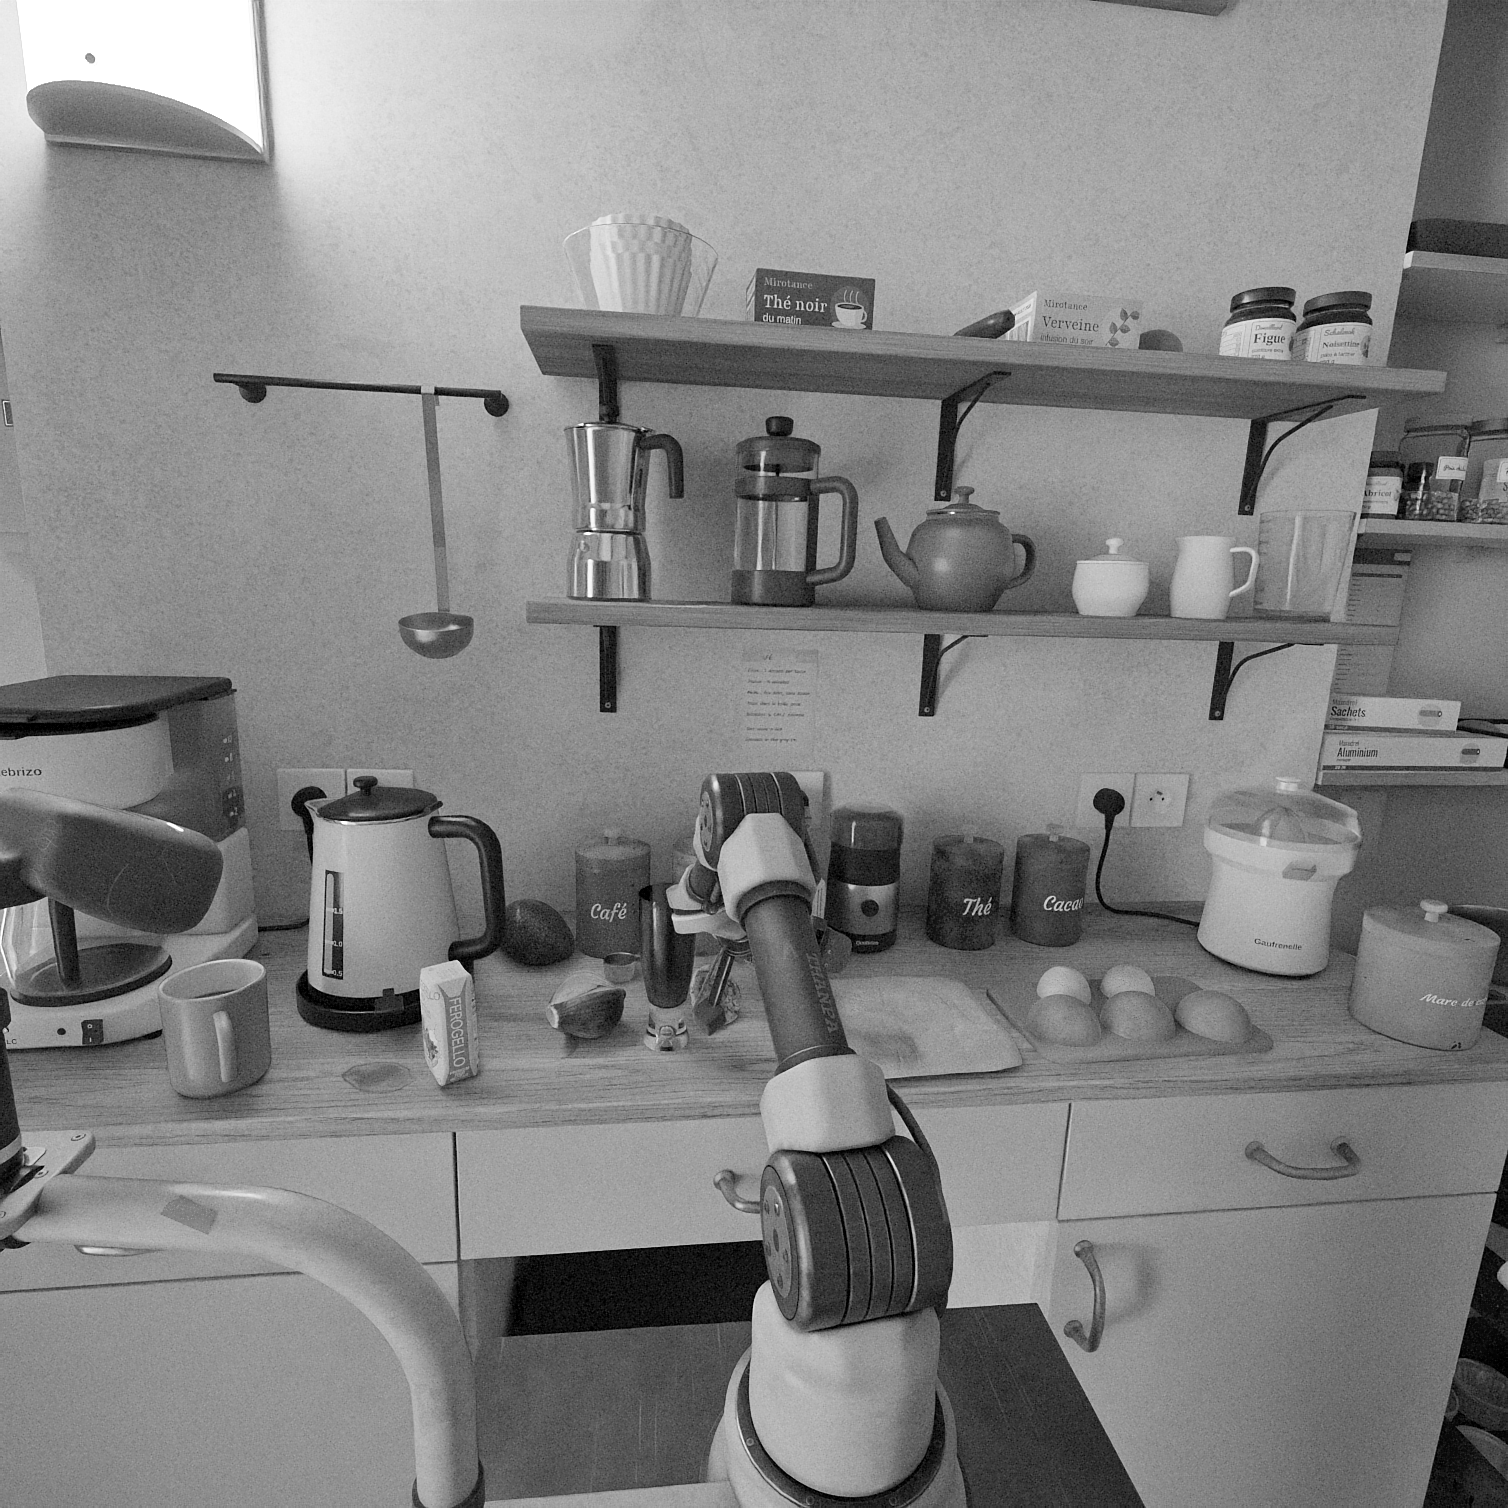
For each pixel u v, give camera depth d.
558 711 1.147
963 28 1.039
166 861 0.372
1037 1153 0.847
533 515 1.092
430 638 0.997
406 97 0.982
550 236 1.030
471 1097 0.769
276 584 1.071
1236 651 1.251
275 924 1.123
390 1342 0.361
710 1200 0.811
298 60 0.962
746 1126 0.800
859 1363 0.391
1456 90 1.302
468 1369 0.375
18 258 0.968
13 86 0.935
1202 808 1.297
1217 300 1.144
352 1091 0.772
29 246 0.967
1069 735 1.246
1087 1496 0.568
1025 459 1.155
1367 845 1.554
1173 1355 0.922
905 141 1.057
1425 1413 0.987
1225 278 1.139
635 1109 0.770
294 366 1.024
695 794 1.194
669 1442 0.594
